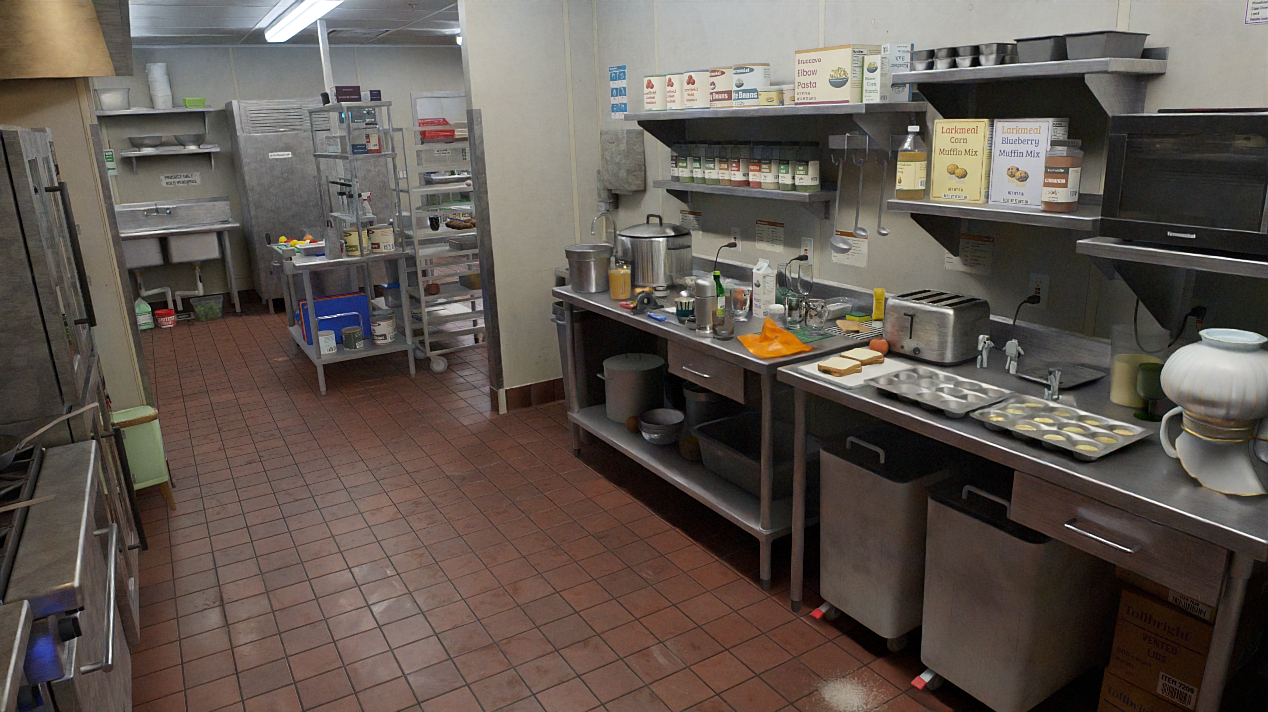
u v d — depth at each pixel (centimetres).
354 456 438.2
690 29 394.7
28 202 210.7
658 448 371.0
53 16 332.0
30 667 151.1
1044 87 247.3
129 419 359.1
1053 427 198.1
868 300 323.1
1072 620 220.4
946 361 257.4
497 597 302.5
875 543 249.4
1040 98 249.1
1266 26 194.4
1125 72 208.2
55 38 334.1
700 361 304.0
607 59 466.2
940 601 230.7
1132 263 204.8
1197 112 181.4
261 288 777.6
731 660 262.4
